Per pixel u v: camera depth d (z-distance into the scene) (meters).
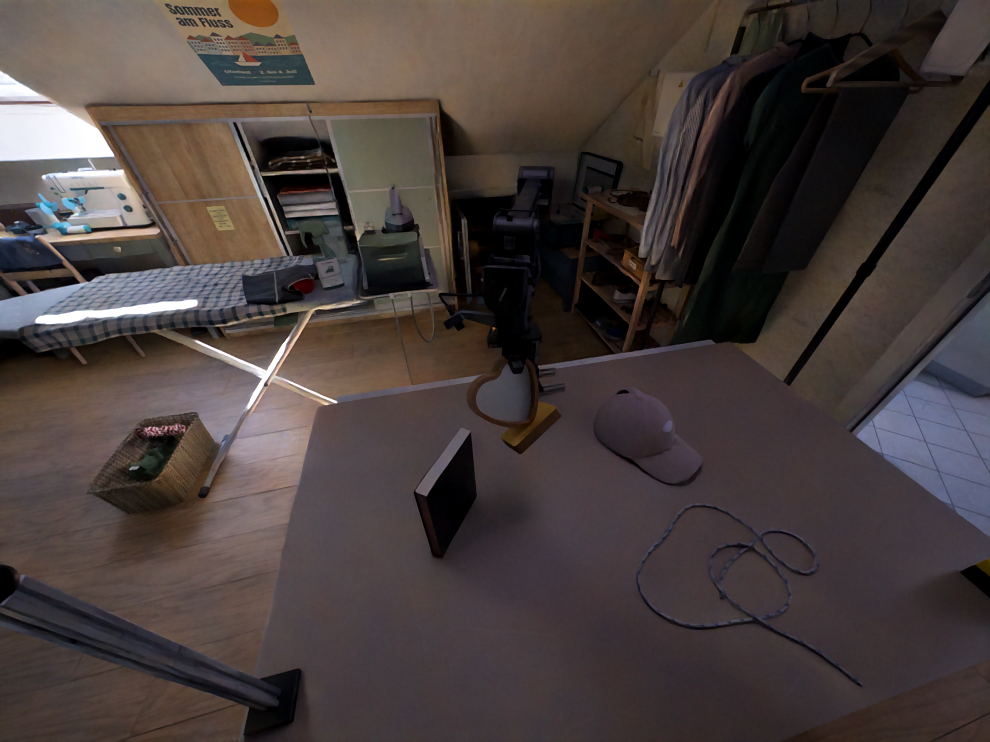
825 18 1.191
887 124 0.978
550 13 1.509
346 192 2.131
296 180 2.546
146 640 0.313
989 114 0.901
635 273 1.939
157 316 1.031
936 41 0.785
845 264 1.255
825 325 1.099
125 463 1.554
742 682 0.514
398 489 0.765
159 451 1.656
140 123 1.752
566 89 2.062
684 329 1.423
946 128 0.974
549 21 1.551
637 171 2.250
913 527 0.691
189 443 1.620
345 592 0.610
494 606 0.592
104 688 1.071
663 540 0.675
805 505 0.728
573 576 0.627
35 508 1.534
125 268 2.641
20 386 2.168
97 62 1.448
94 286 1.200
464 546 0.669
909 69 0.914
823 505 0.728
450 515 0.634
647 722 0.483
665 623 0.571
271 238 2.246
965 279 0.978
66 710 1.034
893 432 1.828
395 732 0.477
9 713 1.030
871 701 0.497
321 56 1.574
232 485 1.615
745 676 0.519
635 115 2.128
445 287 2.718
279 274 1.264
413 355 2.384
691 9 1.591
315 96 1.831
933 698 1.039
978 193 0.940
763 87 1.003
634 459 0.802
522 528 0.695
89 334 0.997
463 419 0.924
